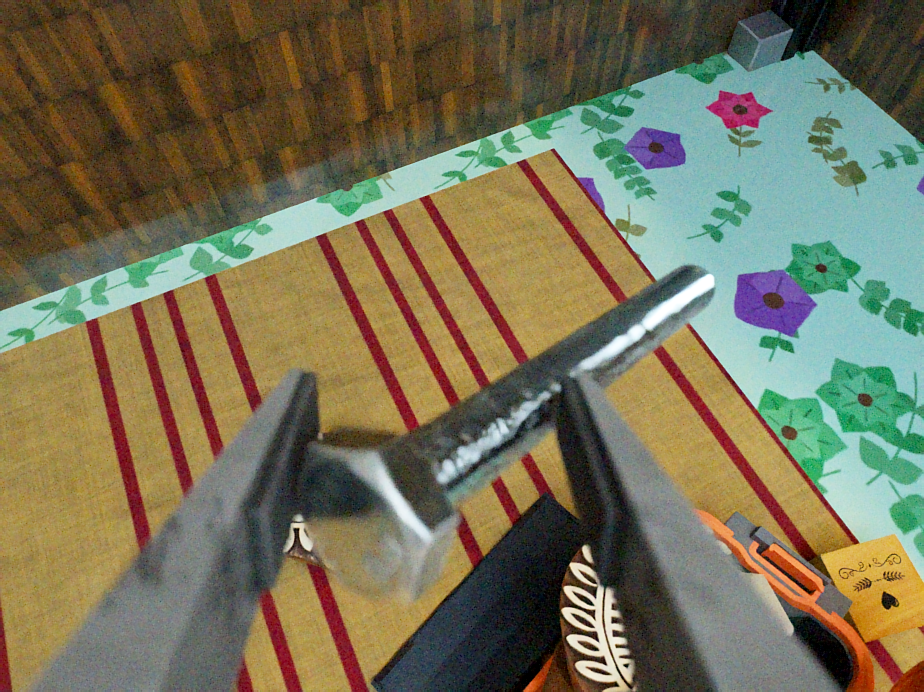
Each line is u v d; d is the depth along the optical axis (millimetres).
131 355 533
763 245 576
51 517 469
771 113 656
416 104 579
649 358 523
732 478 474
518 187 613
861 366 517
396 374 520
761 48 664
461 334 537
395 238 587
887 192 603
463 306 550
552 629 408
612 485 76
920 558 445
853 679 371
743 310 544
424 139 615
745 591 59
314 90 525
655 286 149
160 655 51
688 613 56
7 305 556
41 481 483
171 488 478
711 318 541
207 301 558
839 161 623
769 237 580
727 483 472
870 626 391
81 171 492
